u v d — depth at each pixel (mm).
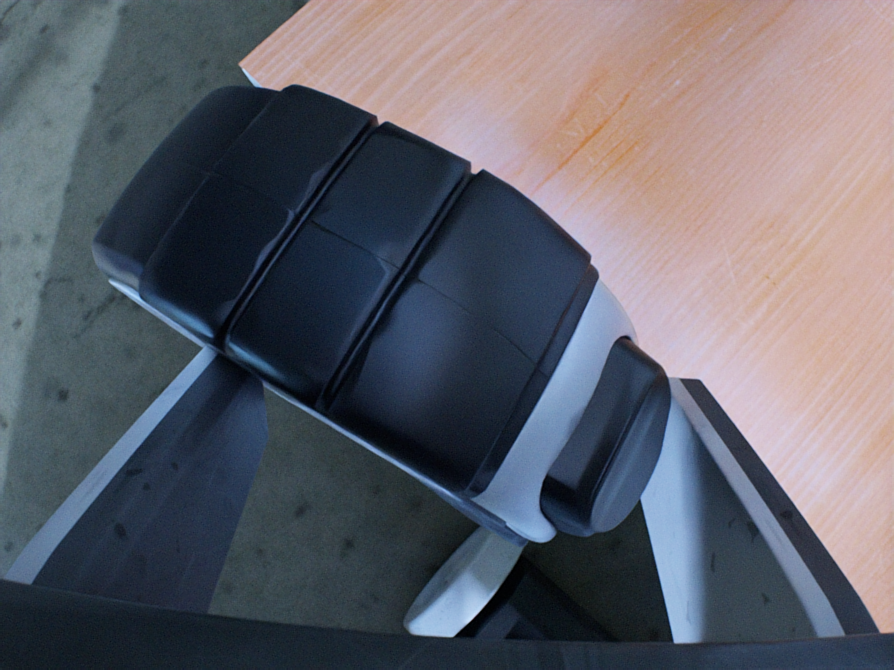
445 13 216
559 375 76
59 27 1095
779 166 200
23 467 971
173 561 67
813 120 201
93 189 1035
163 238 71
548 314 73
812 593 53
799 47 206
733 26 208
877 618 176
